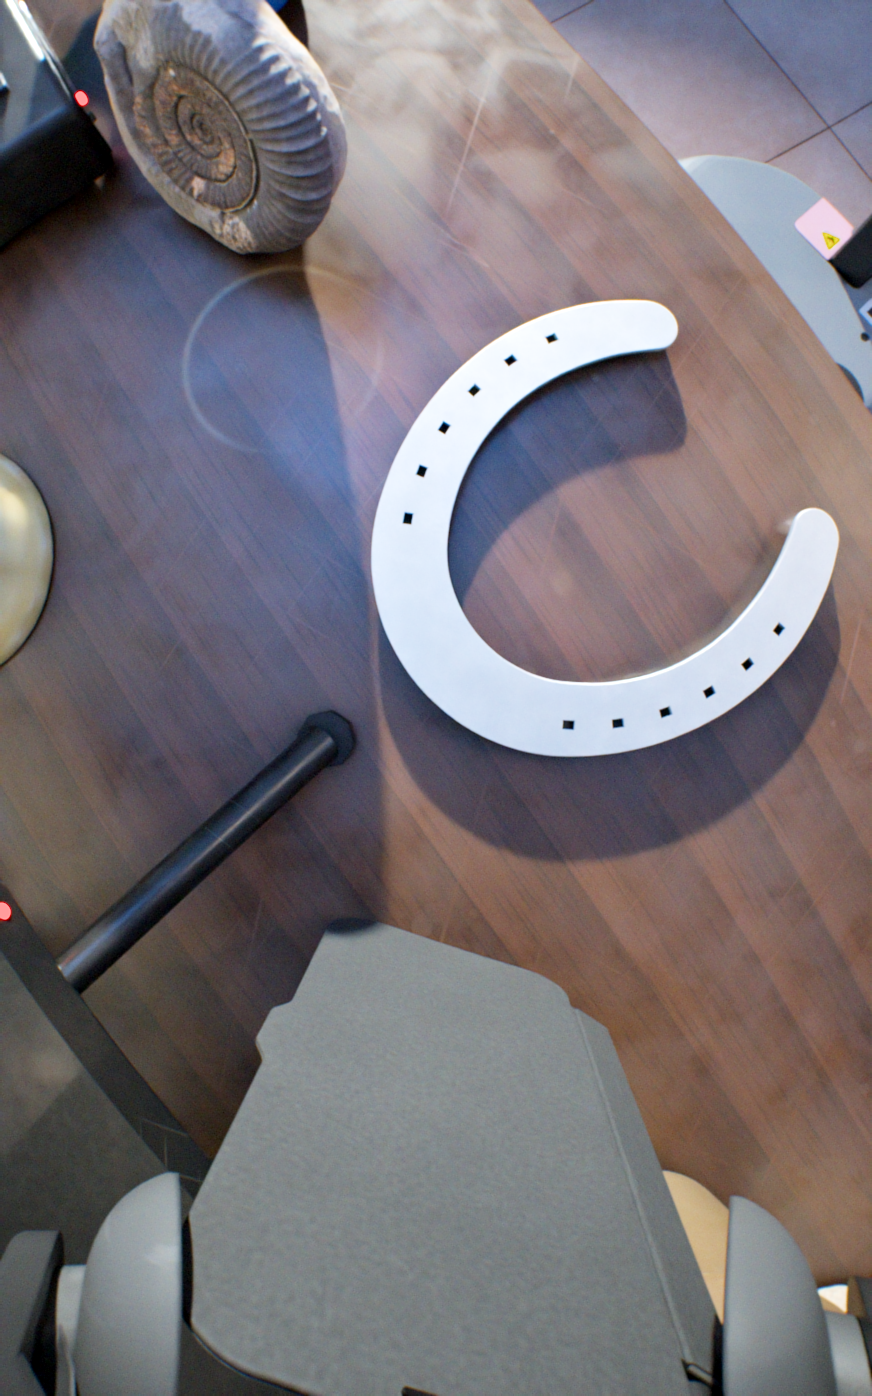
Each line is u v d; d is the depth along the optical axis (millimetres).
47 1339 73
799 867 229
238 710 235
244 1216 94
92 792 238
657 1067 232
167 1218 80
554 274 227
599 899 232
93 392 235
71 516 236
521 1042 180
